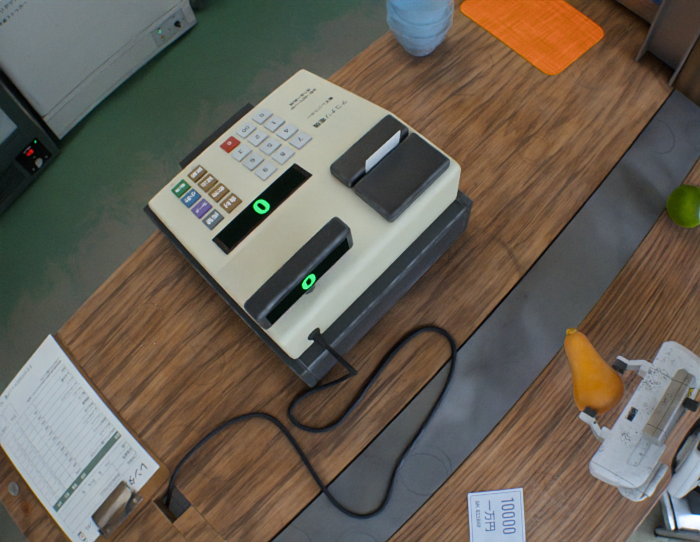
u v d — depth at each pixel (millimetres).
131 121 2069
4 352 1726
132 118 2074
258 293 585
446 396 783
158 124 2056
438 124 950
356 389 792
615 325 812
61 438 760
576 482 729
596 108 959
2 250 1879
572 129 943
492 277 848
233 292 655
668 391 594
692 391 594
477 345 809
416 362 804
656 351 794
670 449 737
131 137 2039
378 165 692
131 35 1959
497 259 858
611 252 855
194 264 760
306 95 803
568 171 912
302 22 2222
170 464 752
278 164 738
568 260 852
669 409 578
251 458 756
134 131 2049
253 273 662
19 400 781
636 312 818
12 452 748
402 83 985
